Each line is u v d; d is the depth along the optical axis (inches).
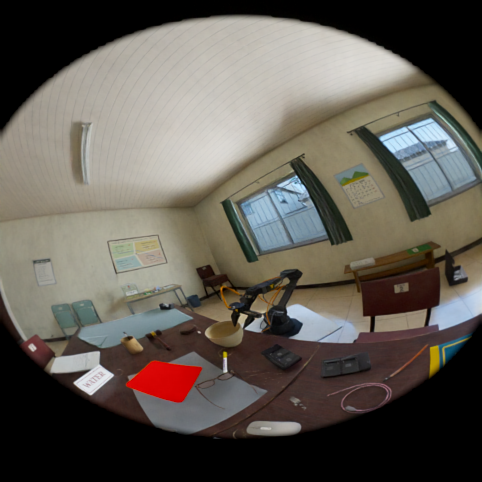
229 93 35.66
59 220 61.99
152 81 19.43
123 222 102.97
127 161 57.92
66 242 62.92
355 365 5.46
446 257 21.93
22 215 32.24
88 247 75.35
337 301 55.54
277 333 21.19
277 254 99.72
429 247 31.96
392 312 14.04
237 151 82.70
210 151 75.66
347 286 66.38
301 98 41.50
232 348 16.44
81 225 75.85
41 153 18.10
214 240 144.16
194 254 137.79
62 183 43.11
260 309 75.92
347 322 36.38
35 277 32.87
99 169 52.35
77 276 60.66
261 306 80.08
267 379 7.79
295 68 21.53
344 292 61.29
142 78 16.24
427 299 9.50
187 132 54.45
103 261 80.19
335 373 5.52
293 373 7.97
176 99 32.46
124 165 59.74
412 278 13.50
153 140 51.64
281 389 5.51
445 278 19.96
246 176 107.28
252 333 20.46
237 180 113.73
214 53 12.69
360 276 57.36
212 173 102.83
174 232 133.38
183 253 130.57
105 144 39.57
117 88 15.73
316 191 72.58
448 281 16.88
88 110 17.92
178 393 4.95
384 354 4.95
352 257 67.08
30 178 22.12
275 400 3.77
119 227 99.12
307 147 73.13
